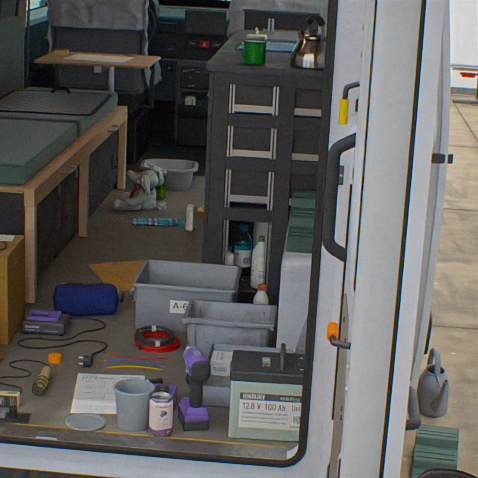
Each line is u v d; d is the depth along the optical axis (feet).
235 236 15.531
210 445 10.501
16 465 10.405
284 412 10.586
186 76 23.784
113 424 10.846
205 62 23.827
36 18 21.929
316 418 10.150
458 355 18.680
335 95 9.374
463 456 15.107
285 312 12.395
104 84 21.341
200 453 10.310
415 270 6.006
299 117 13.631
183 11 24.816
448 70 12.177
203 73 23.736
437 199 12.572
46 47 22.825
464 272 23.167
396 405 6.221
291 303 12.362
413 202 5.918
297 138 13.744
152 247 16.587
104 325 13.347
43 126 16.013
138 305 13.270
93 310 13.601
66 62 17.917
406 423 6.676
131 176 18.580
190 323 12.476
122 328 13.344
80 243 16.608
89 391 11.553
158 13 24.011
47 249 15.012
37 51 22.160
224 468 10.360
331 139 9.475
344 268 9.586
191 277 14.078
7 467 10.390
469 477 13.091
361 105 8.110
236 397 10.570
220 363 12.047
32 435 10.504
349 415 6.475
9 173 13.630
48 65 23.117
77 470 10.373
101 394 11.497
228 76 13.538
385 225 6.130
